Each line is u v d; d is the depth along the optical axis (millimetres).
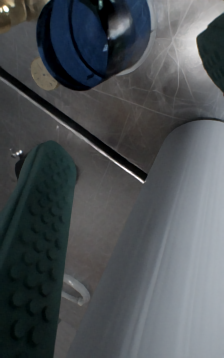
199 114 187
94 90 211
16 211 58
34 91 240
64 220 68
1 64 236
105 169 269
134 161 243
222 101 174
